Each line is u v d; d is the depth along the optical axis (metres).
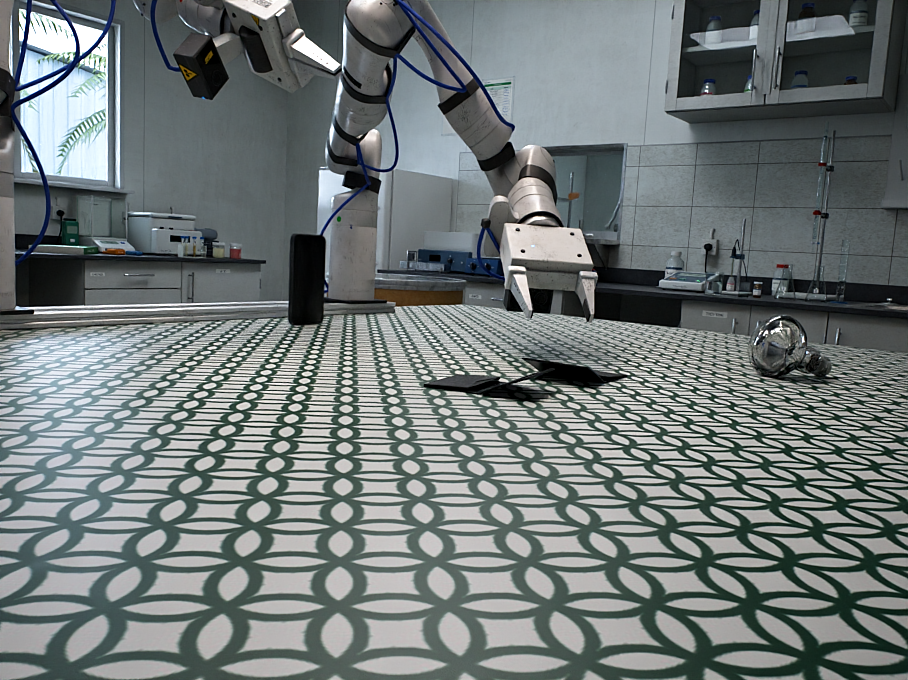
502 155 1.179
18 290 4.202
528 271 0.998
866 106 3.183
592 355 1.070
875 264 3.338
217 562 0.321
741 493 0.460
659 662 0.261
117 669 0.238
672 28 3.499
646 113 3.933
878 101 3.078
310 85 5.438
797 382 0.923
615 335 1.368
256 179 5.458
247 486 0.421
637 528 0.390
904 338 2.683
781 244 3.570
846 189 3.389
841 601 0.317
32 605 0.276
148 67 4.726
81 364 0.772
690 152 3.804
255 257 5.529
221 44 0.997
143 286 4.116
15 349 0.842
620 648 0.269
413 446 0.526
